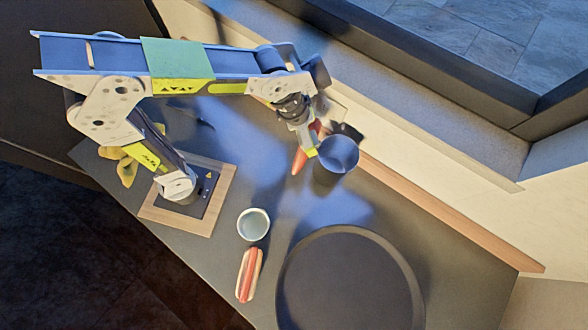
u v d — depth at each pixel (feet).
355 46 1.753
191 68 0.963
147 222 2.125
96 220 5.026
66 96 0.904
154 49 0.934
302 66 1.360
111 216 5.056
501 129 1.534
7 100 1.935
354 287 1.901
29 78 1.967
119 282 4.610
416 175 1.958
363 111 1.755
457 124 1.547
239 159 2.343
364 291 1.892
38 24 1.826
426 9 7.310
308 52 1.759
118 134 1.077
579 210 1.289
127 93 0.886
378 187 2.247
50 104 2.193
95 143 2.399
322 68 1.317
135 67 0.873
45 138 2.324
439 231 2.106
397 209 2.173
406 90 1.641
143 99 2.589
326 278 1.924
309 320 1.819
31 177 5.358
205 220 2.095
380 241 2.000
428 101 1.609
